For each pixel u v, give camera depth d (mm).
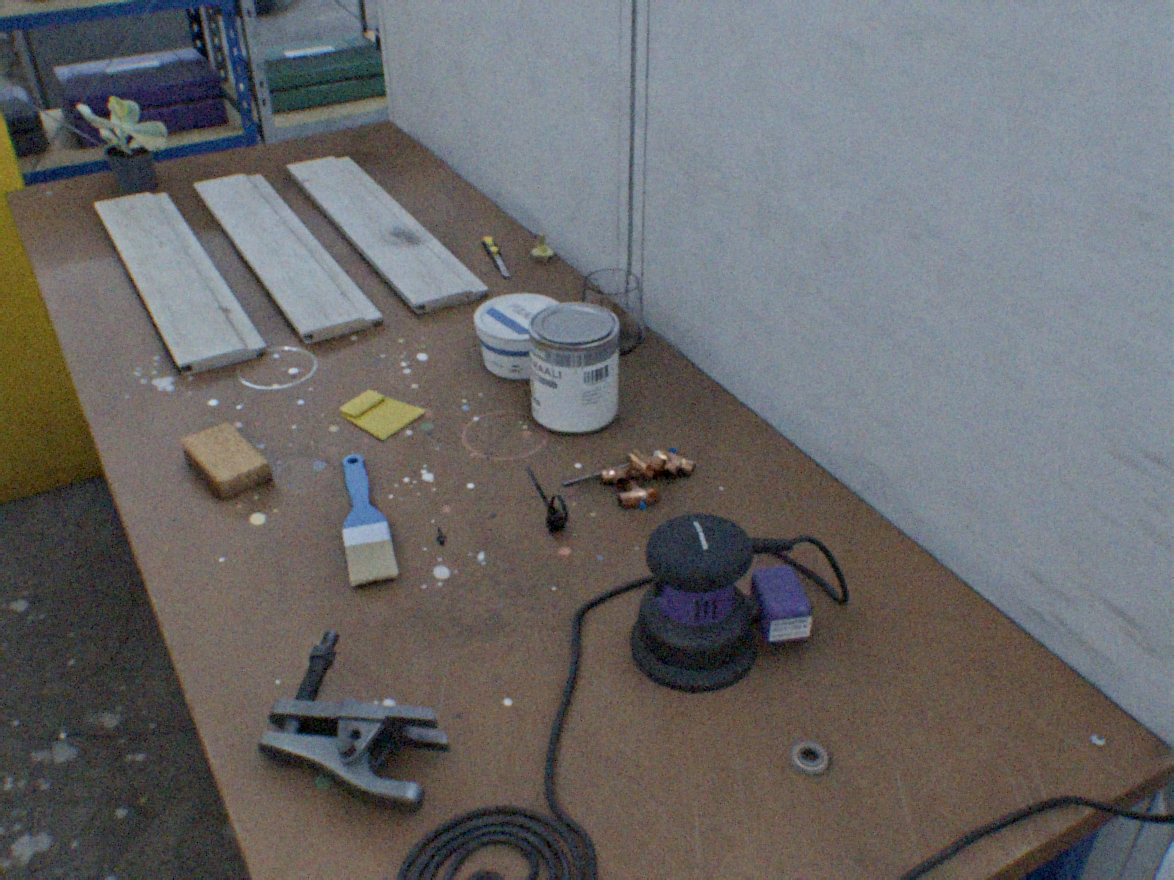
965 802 959
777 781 978
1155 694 1044
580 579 1190
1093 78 914
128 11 2969
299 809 956
